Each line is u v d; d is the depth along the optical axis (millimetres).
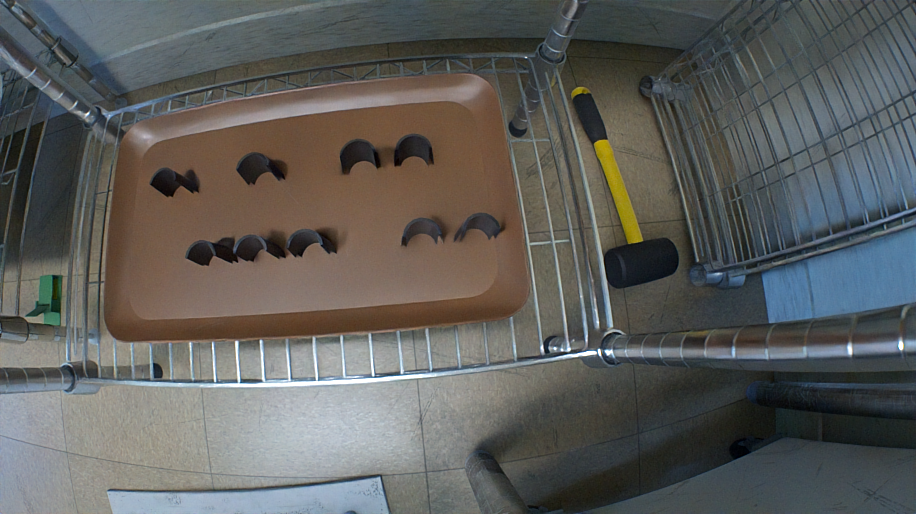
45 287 503
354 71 403
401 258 351
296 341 513
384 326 325
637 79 609
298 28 555
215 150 375
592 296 350
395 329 322
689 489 346
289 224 358
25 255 538
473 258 351
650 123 589
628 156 574
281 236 355
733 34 513
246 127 381
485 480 362
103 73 538
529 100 486
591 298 378
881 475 175
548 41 381
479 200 363
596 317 344
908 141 186
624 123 587
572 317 520
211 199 363
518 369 505
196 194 365
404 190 365
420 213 360
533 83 454
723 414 483
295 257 349
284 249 352
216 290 344
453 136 377
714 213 509
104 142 420
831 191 377
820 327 114
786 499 236
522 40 622
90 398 486
